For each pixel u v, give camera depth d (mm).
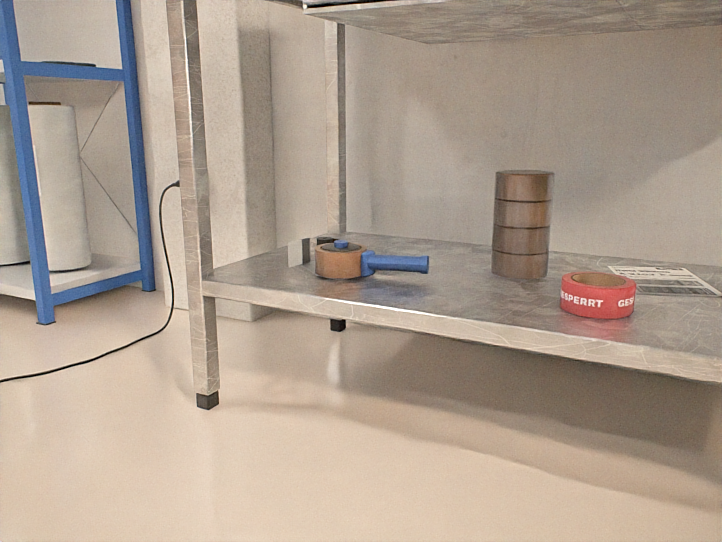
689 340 896
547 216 1202
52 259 1994
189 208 1205
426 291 1141
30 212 1758
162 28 1768
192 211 1203
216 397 1316
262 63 1756
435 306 1052
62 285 1905
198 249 1218
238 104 1703
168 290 1976
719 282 1198
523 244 1200
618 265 1331
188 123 1162
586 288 984
